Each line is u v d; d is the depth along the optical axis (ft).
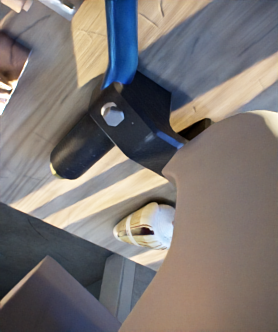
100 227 1.089
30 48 0.687
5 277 7.871
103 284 6.535
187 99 0.734
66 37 0.664
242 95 0.715
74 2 0.558
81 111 0.782
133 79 0.670
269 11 0.597
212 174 0.179
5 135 0.855
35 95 0.764
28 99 0.773
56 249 6.822
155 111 0.665
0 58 0.631
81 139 0.742
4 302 0.282
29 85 0.747
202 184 0.178
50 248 6.817
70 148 0.766
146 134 0.654
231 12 0.604
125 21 0.568
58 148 0.798
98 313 0.377
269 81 0.688
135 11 0.568
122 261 6.382
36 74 0.727
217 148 0.209
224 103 0.733
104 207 1.017
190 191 0.181
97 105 0.673
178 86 0.715
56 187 0.974
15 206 1.054
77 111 0.783
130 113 0.650
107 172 0.912
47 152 0.882
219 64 0.673
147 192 0.953
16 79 0.635
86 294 0.400
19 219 6.227
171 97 0.720
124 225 0.999
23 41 0.678
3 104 0.612
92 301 0.397
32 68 0.718
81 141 0.744
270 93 0.706
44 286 0.315
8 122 0.825
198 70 0.686
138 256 1.186
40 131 0.835
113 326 0.386
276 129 0.172
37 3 0.624
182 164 0.239
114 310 5.928
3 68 0.628
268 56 0.652
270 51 0.645
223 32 0.629
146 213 0.933
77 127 0.754
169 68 0.689
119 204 1.000
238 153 0.178
